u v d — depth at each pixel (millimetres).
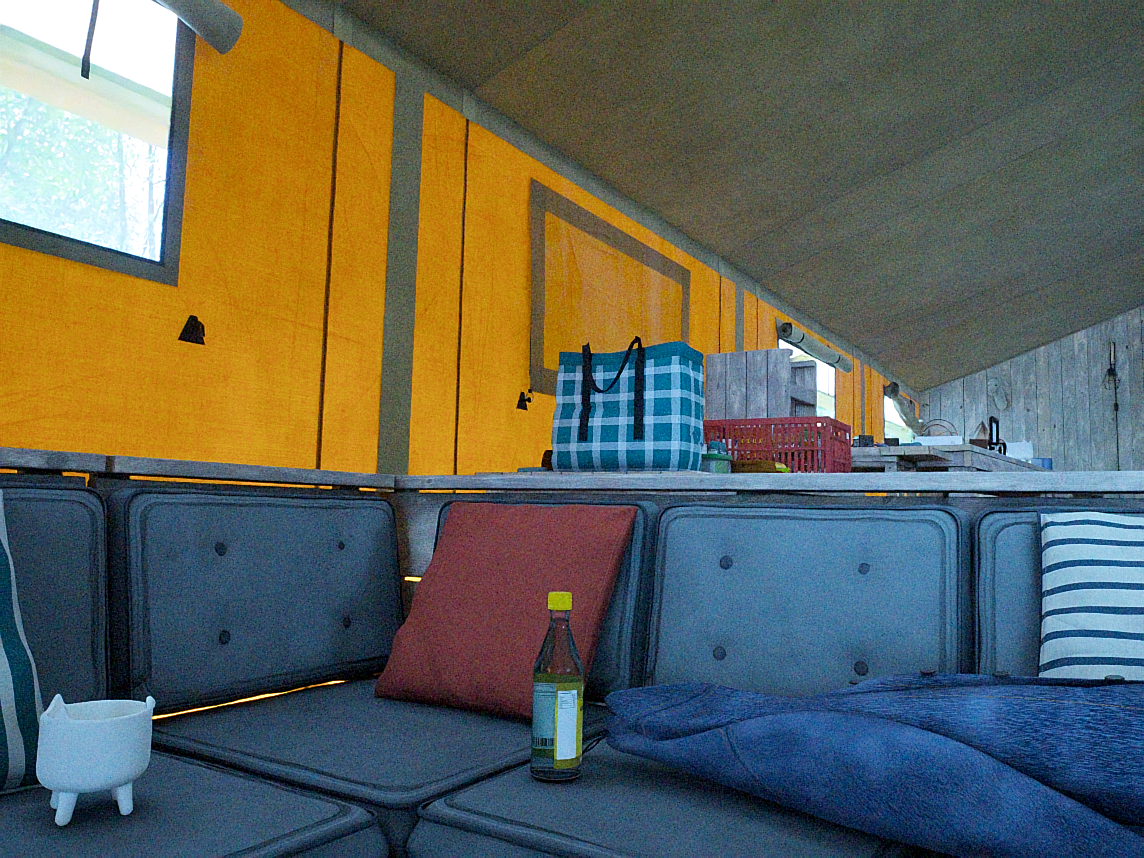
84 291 1635
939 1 2749
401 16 2285
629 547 1604
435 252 2480
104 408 1660
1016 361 7667
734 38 2690
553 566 1505
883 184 3946
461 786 1131
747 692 1094
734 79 2874
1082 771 794
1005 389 7692
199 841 894
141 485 1527
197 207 1842
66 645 1277
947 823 850
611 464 2364
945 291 5604
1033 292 6187
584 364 2380
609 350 3275
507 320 2759
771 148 3369
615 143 3073
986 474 1344
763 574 1443
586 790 1077
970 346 7042
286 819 966
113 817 941
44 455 1341
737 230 4008
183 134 1818
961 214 4445
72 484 1371
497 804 1034
